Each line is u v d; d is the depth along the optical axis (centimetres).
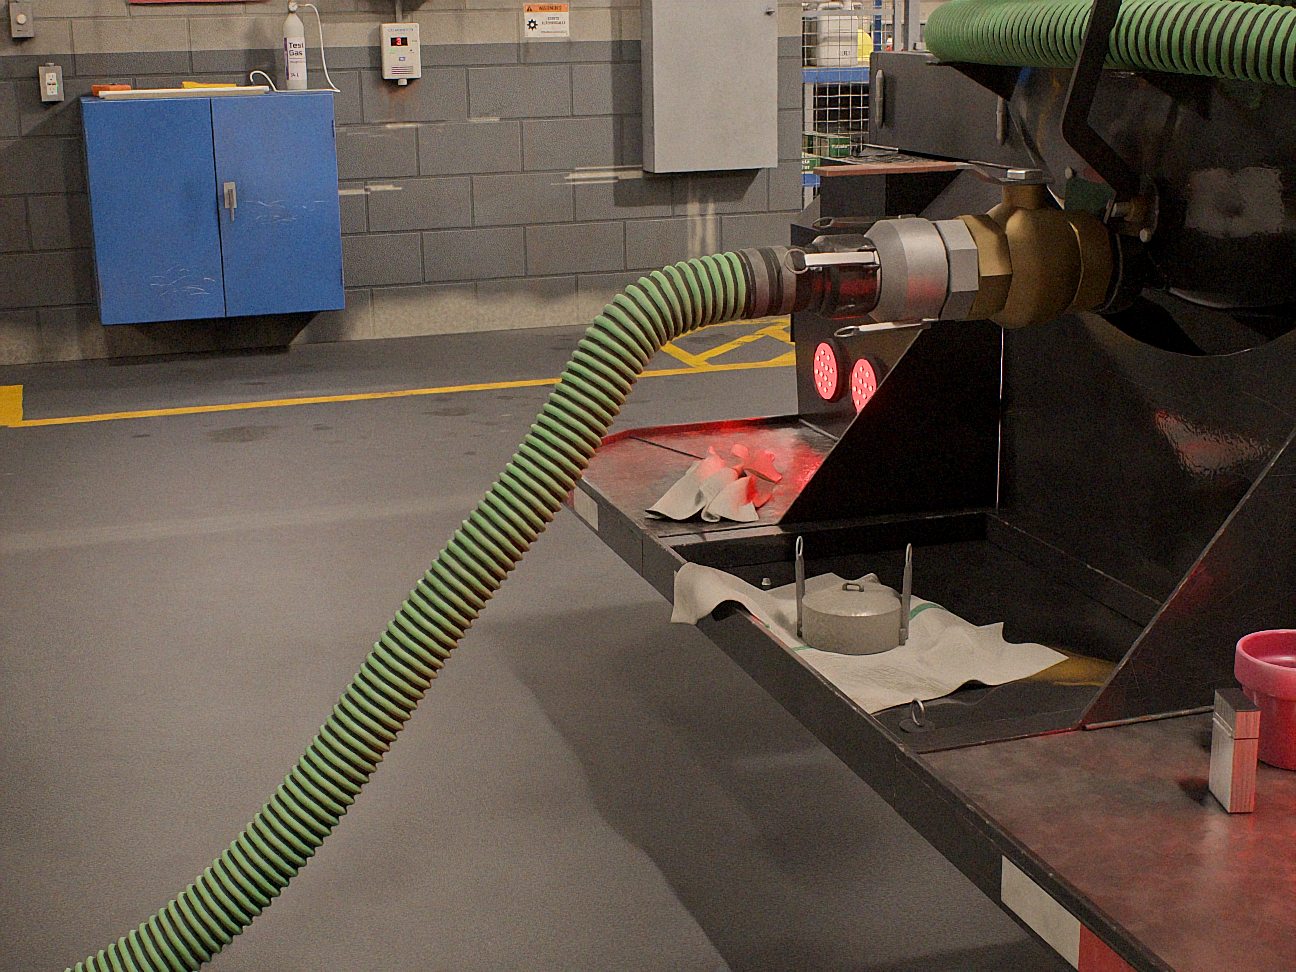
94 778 307.9
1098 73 225.2
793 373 632.6
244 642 373.0
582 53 708.8
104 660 363.9
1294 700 198.2
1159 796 196.9
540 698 340.4
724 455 348.0
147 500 482.4
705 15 704.9
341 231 696.3
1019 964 243.9
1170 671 217.3
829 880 268.2
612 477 333.3
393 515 464.4
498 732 324.8
